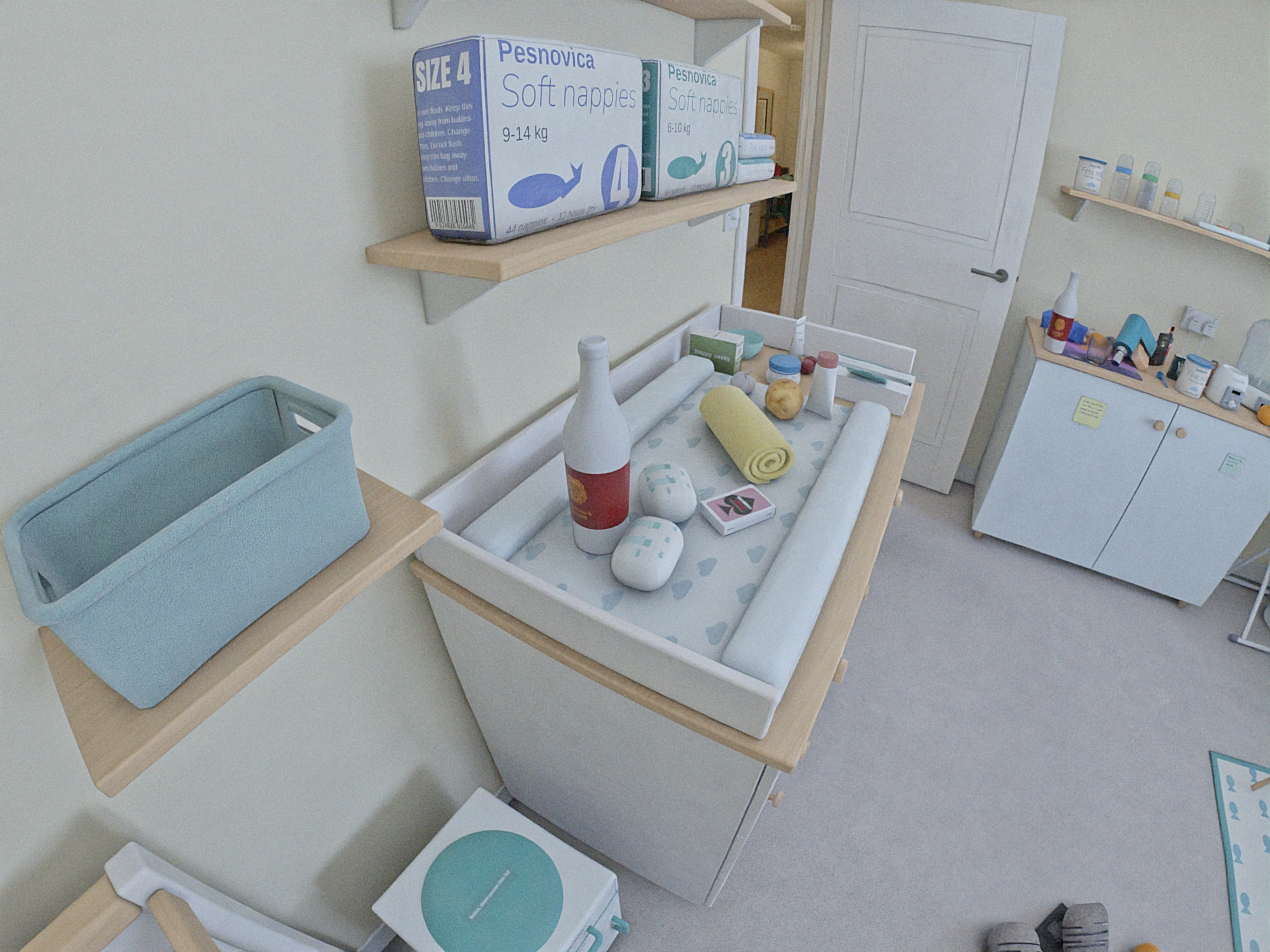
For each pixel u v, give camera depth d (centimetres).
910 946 91.9
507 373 84.1
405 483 72.0
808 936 96.8
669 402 103.0
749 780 58.2
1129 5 118.2
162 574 28.1
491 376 81.1
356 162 50.4
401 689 81.4
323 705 67.1
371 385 62.4
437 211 51.3
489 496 82.5
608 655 58.9
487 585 65.6
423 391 70.2
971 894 99.8
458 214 50.1
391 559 45.0
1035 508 185.2
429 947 60.2
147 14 27.1
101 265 32.0
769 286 491.2
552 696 72.9
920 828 116.3
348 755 73.2
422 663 84.6
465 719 99.9
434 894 66.8
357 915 81.7
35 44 21.3
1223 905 79.9
